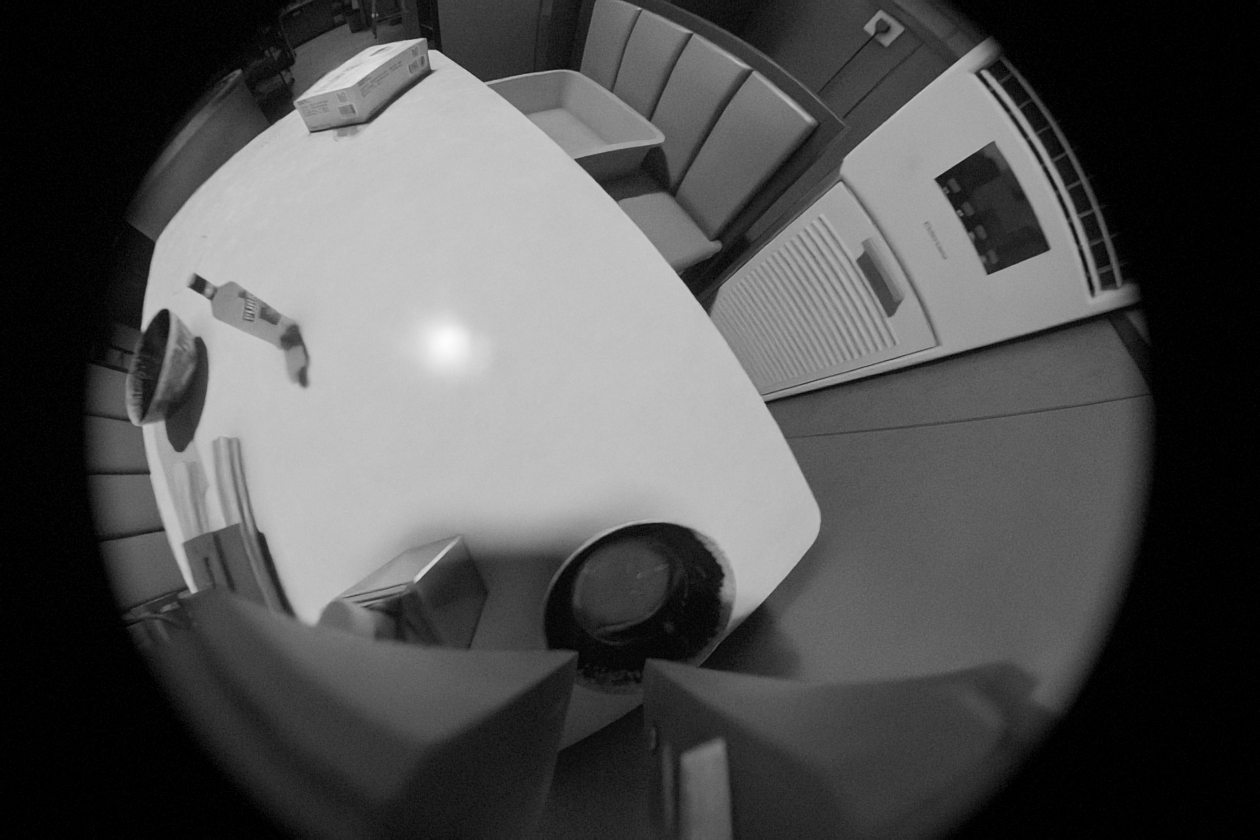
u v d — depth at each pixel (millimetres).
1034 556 88
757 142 433
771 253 701
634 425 302
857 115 388
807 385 883
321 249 224
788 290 734
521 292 287
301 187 208
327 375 223
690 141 550
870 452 450
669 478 305
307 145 204
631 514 291
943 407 359
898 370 585
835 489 449
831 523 389
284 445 199
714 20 329
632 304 316
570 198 313
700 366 329
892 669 145
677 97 461
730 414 332
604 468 289
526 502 267
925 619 158
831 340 707
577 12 557
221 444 145
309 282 218
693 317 334
